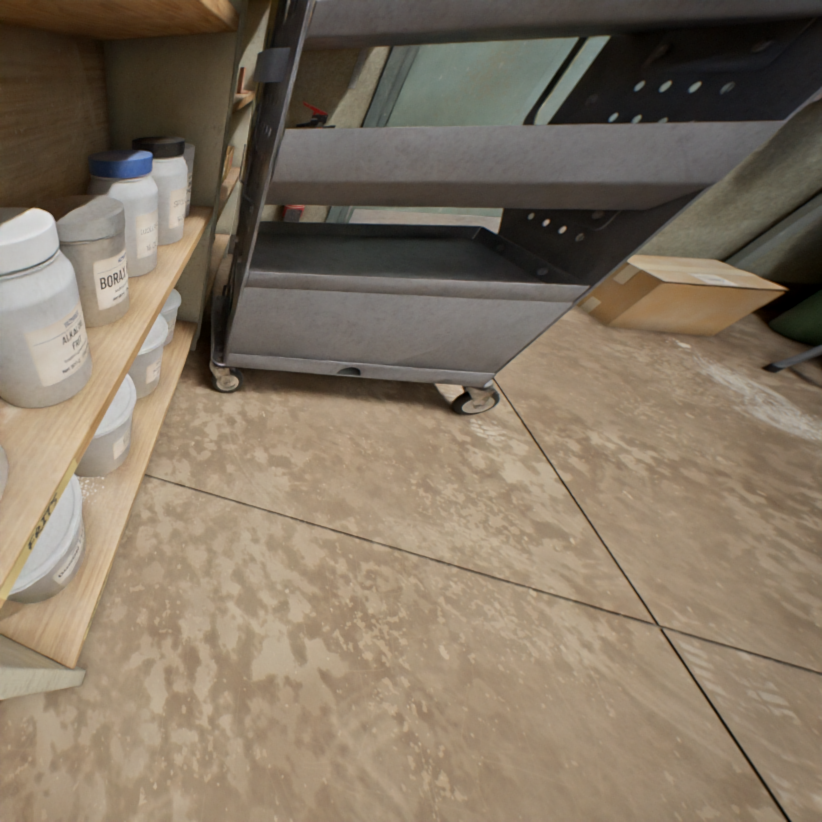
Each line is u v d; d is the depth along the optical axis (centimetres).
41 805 41.4
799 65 39.3
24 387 27.9
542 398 89.1
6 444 27.3
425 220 131.9
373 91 111.5
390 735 44.9
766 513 65.1
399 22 39.0
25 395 28.7
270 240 85.5
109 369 34.0
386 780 42.0
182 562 61.6
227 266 156.2
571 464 74.2
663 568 58.6
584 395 89.4
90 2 30.2
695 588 56.3
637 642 51.3
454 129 44.8
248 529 65.7
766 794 40.4
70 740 45.4
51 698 48.5
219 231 154.8
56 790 42.2
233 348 80.6
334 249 80.0
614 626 52.8
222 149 67.1
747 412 83.6
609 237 55.6
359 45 55.8
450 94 106.7
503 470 73.6
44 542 37.8
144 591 58.3
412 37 44.7
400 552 61.8
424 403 89.0
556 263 63.3
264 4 101.6
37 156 50.8
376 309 66.9
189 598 57.3
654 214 50.5
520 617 54.0
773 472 71.4
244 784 42.1
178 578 59.7
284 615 55.1
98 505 58.0
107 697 48.4
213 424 85.7
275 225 87.6
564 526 64.4
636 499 67.9
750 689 47.1
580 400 88.2
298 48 42.0
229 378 88.3
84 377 31.4
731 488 69.1
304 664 50.5
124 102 66.6
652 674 48.6
